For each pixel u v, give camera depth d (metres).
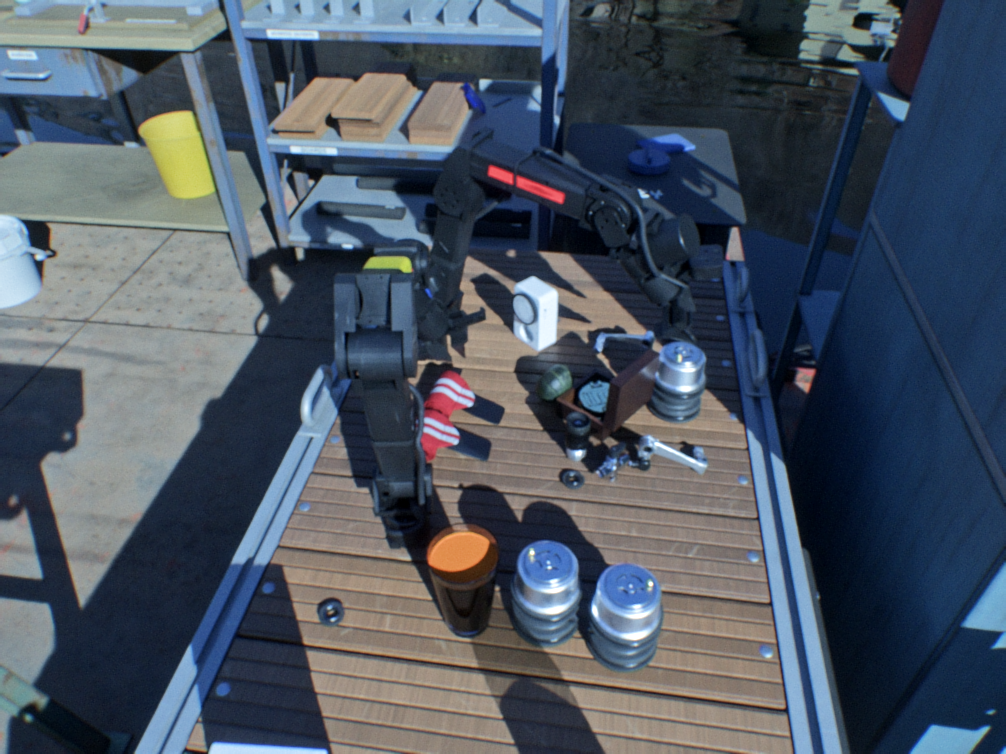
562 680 0.930
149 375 2.332
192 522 1.882
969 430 0.968
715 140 2.676
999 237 0.933
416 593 1.017
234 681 0.927
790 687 0.907
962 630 0.956
